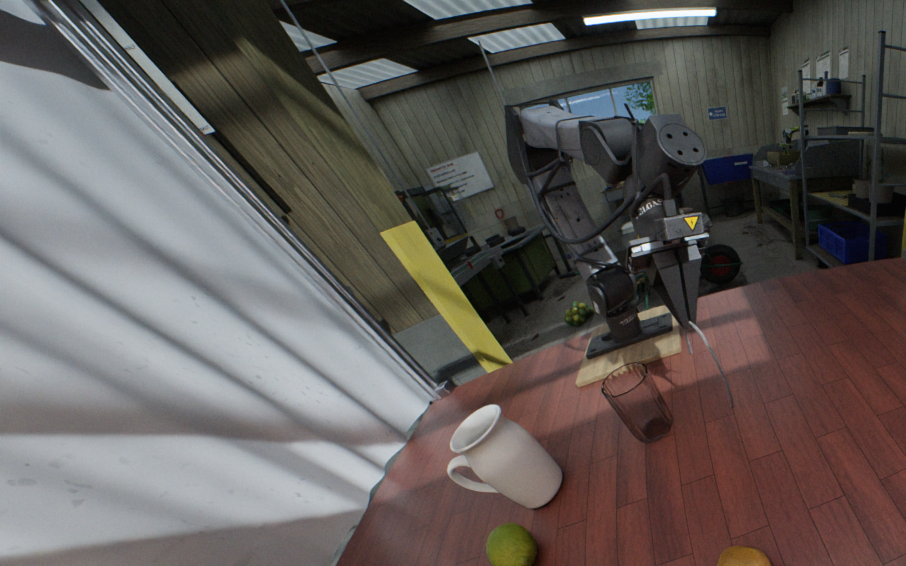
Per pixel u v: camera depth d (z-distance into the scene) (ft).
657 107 10.639
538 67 6.832
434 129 5.926
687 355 1.748
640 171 0.837
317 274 0.633
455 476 0.729
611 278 1.460
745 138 13.661
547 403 1.445
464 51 4.769
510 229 7.995
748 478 1.209
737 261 8.546
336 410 0.757
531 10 4.315
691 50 9.392
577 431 1.318
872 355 1.769
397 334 2.120
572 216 1.203
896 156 7.134
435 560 0.754
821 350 1.789
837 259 8.518
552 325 7.572
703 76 10.495
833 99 7.564
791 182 8.182
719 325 1.973
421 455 1.095
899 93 5.949
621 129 0.815
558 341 6.916
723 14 8.123
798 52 8.827
